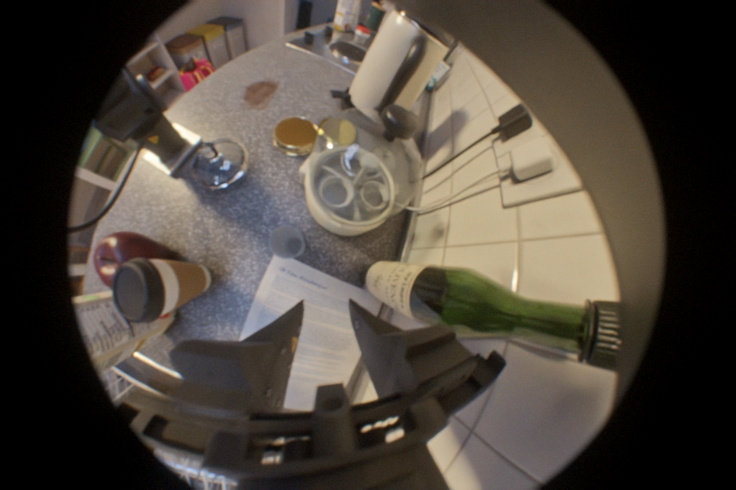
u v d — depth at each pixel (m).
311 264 0.213
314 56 0.240
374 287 0.179
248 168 0.180
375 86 0.188
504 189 0.123
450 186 0.224
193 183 0.139
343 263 0.234
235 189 0.170
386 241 0.273
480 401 0.073
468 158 0.199
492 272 0.121
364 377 0.206
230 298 0.156
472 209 0.170
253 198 0.182
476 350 0.102
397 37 0.109
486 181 0.158
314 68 0.238
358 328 0.086
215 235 0.155
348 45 0.275
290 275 0.197
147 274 0.054
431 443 0.077
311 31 0.240
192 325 0.124
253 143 0.183
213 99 0.143
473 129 0.200
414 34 0.099
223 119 0.157
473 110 0.208
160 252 0.094
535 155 0.078
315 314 0.206
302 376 0.182
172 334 0.105
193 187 0.140
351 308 0.101
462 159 0.212
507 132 0.117
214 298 0.146
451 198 0.196
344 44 0.268
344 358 0.215
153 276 0.059
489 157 0.159
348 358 0.218
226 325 0.148
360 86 0.200
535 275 0.082
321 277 0.217
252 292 0.172
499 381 0.071
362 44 0.320
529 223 0.098
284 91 0.206
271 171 0.196
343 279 0.232
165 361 0.088
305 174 0.176
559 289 0.062
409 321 0.201
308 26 1.071
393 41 0.115
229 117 0.162
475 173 0.179
